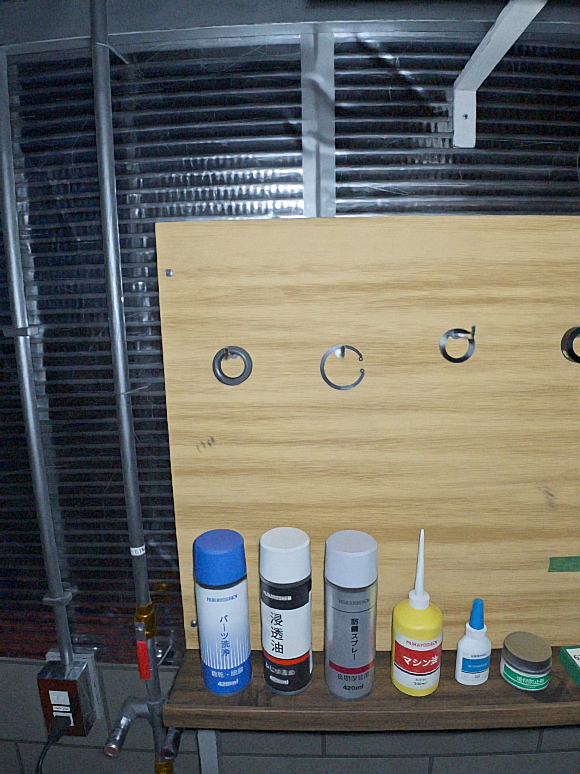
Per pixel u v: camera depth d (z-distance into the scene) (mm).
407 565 645
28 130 669
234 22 610
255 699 588
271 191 675
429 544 638
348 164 665
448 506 627
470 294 575
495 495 622
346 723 555
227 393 609
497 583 646
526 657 579
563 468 612
